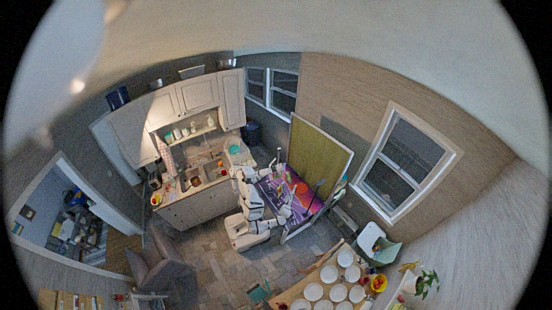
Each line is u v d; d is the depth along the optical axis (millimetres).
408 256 840
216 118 1767
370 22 146
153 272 833
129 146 923
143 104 832
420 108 690
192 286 1273
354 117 1398
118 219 1179
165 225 1929
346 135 1606
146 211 2034
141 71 660
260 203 1075
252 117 3925
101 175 981
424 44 106
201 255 1687
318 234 2082
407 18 68
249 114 4035
